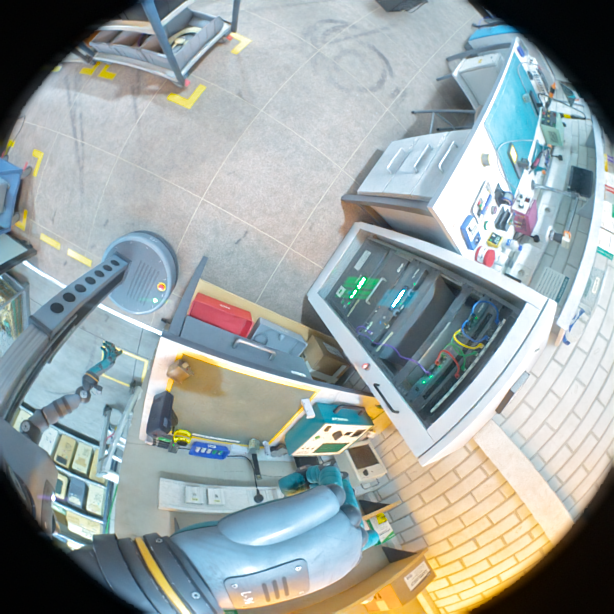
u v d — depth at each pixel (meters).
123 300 0.913
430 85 0.950
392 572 0.387
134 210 0.906
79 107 0.430
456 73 0.755
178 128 0.785
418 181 0.695
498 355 0.431
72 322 0.450
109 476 0.809
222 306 1.104
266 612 0.211
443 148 0.621
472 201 0.598
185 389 0.538
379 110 1.014
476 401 0.435
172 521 0.402
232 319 1.227
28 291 0.726
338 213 1.297
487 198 0.604
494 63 0.449
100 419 1.426
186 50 0.414
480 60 0.545
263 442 0.769
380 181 0.910
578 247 0.474
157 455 0.586
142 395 0.756
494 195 0.596
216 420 0.634
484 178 0.567
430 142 0.695
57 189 0.615
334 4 0.497
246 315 1.171
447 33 0.630
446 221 0.603
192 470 0.627
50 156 0.482
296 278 1.424
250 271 1.306
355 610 0.259
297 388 0.664
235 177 1.023
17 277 0.642
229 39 0.530
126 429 1.583
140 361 1.325
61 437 1.147
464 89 0.833
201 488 0.528
